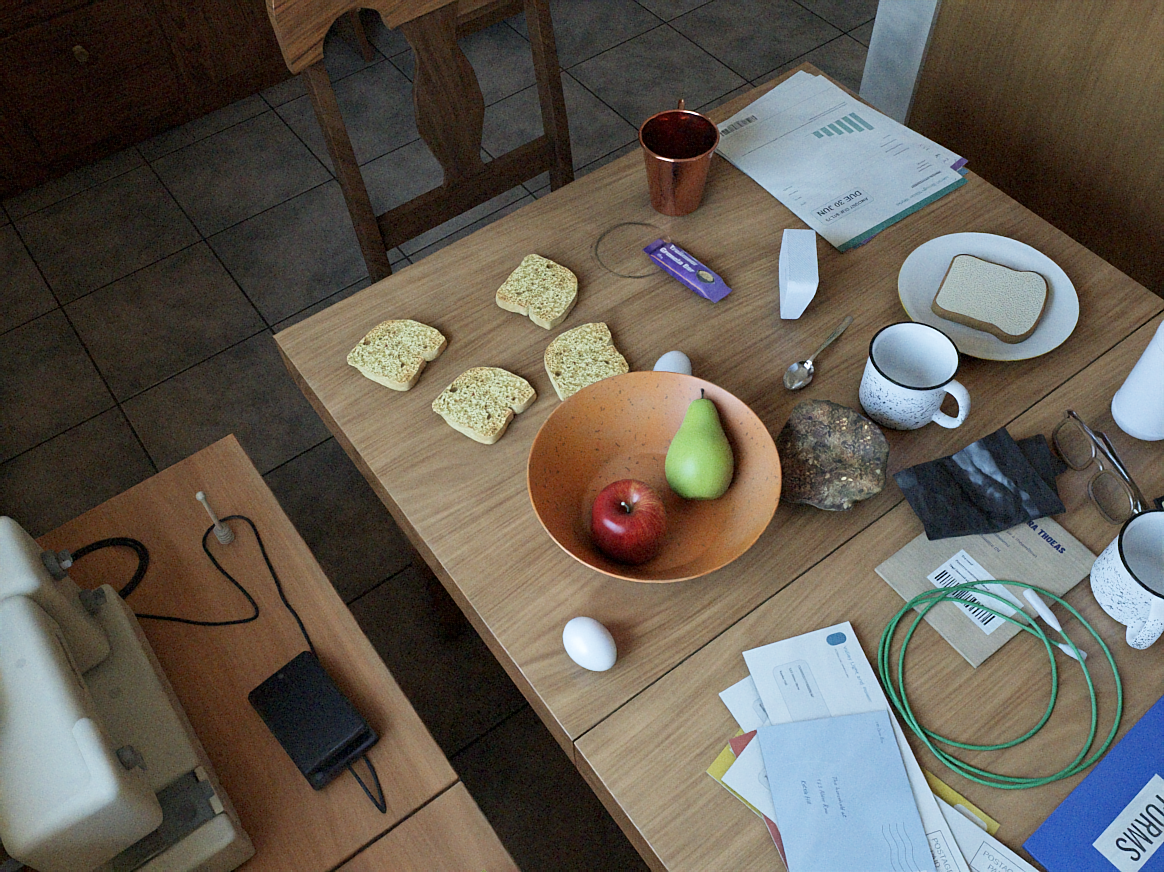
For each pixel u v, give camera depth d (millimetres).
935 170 1307
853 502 999
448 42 1437
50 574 1077
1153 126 1559
